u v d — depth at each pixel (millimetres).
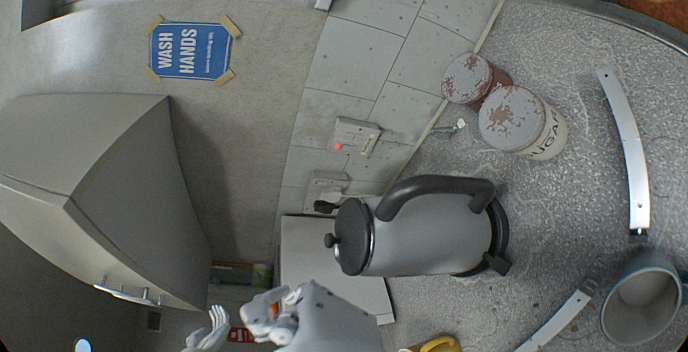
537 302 179
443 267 251
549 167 218
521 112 186
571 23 151
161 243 365
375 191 635
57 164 134
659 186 71
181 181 483
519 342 168
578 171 177
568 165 191
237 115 403
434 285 376
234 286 1603
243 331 1497
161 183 371
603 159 145
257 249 851
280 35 304
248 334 1487
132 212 261
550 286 173
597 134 152
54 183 118
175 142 418
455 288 325
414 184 205
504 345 187
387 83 391
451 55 354
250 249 846
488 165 321
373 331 133
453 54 353
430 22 304
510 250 251
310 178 547
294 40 315
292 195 597
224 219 658
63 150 152
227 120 406
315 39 319
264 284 588
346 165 539
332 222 648
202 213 621
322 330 105
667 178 61
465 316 280
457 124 396
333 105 413
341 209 301
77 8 161
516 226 253
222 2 239
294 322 117
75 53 189
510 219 265
